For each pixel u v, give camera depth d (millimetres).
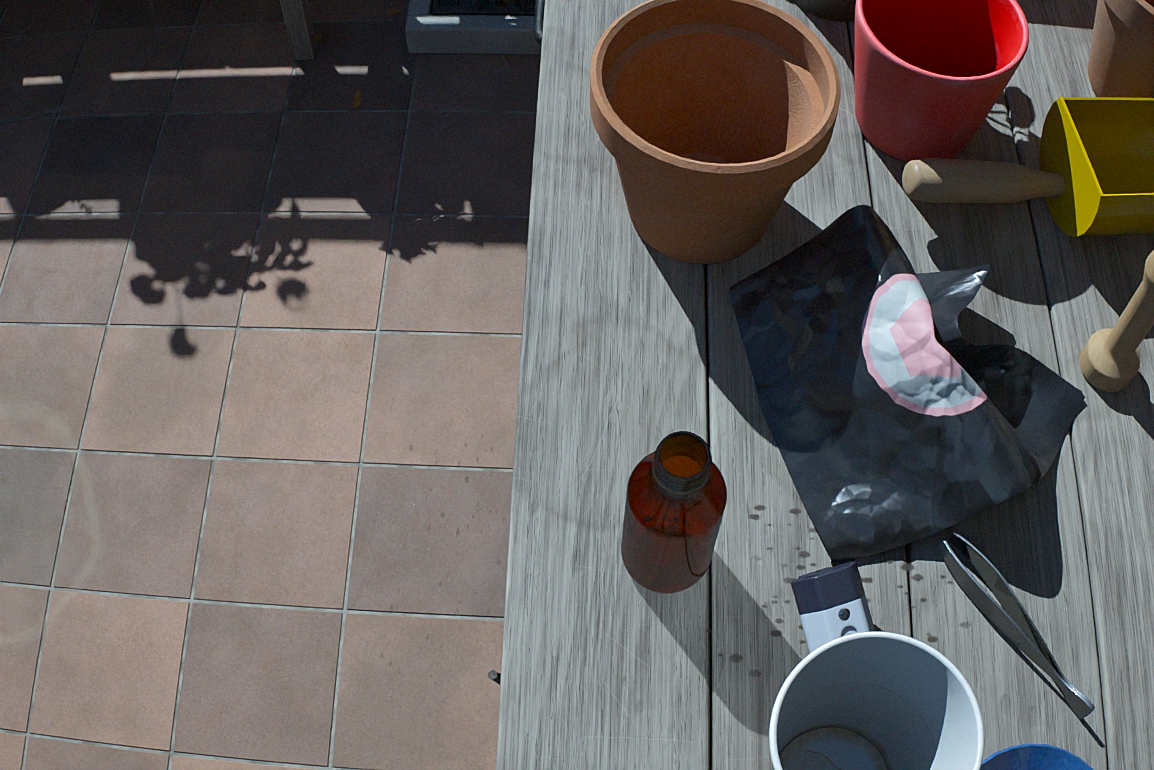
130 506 1576
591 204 743
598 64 643
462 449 1622
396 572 1539
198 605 1512
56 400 1652
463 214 1805
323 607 1515
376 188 1827
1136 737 585
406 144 1868
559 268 721
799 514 647
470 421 1641
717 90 717
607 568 633
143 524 1564
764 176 617
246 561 1543
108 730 1429
